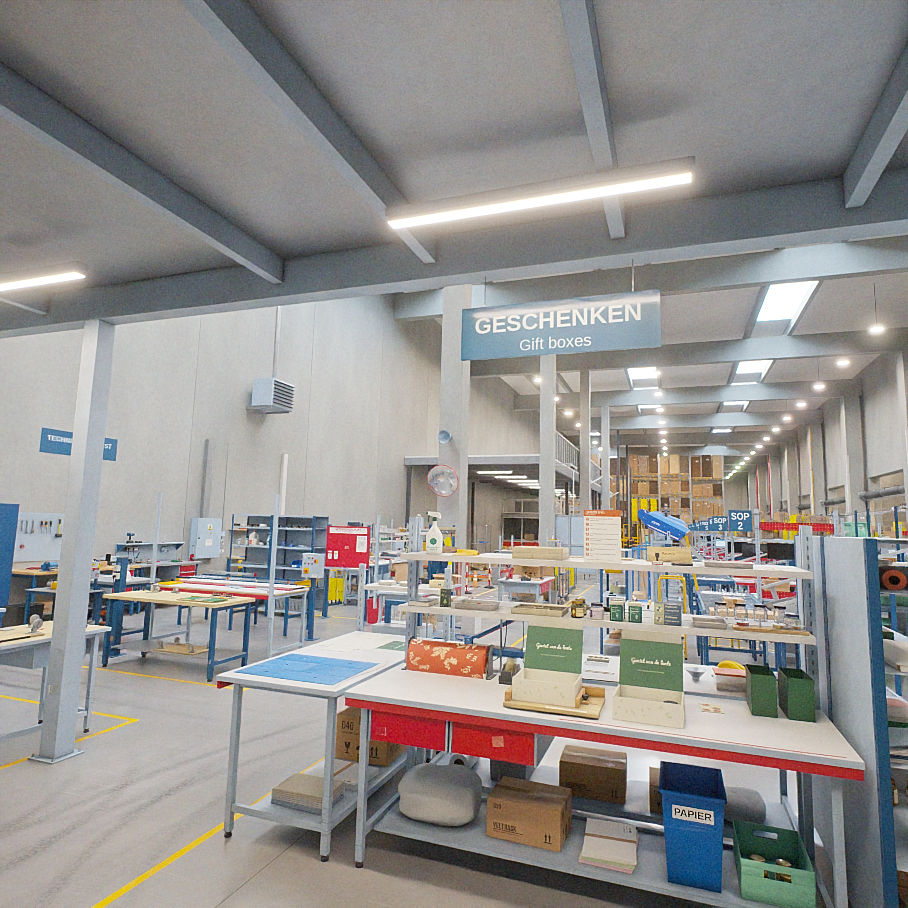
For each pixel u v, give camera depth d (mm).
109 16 2257
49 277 4109
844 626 2881
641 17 2198
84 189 3463
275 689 3471
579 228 3588
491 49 2365
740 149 2941
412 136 2909
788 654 8239
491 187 3330
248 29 2175
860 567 2615
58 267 4056
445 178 3255
